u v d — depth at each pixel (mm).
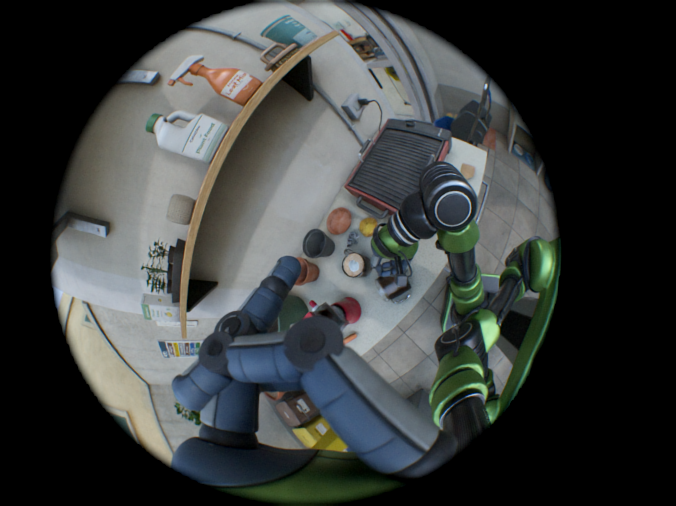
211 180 240
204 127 201
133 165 189
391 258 240
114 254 245
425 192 135
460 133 436
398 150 401
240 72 150
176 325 563
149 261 363
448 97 507
